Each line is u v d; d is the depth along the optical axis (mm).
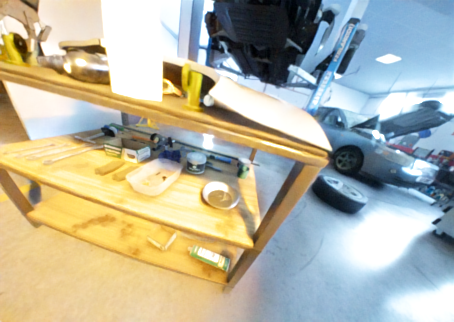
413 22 2557
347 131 3016
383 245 1086
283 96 8301
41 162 413
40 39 325
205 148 946
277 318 523
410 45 3180
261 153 2743
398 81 5111
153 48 225
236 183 625
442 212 2315
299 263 775
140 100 215
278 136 235
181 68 601
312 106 2733
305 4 1063
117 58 203
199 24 2793
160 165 597
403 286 764
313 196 1605
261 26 1415
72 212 593
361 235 1145
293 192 253
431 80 4218
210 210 432
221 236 359
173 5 4508
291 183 249
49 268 467
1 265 420
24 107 1013
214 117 249
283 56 2048
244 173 655
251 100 265
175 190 475
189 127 218
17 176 775
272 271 698
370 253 970
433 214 2088
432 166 2043
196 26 2702
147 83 240
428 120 2321
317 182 1672
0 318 324
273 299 583
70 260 512
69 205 619
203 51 7820
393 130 2801
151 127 2418
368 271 821
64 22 1088
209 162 737
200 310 493
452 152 3764
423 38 2826
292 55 1950
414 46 3158
